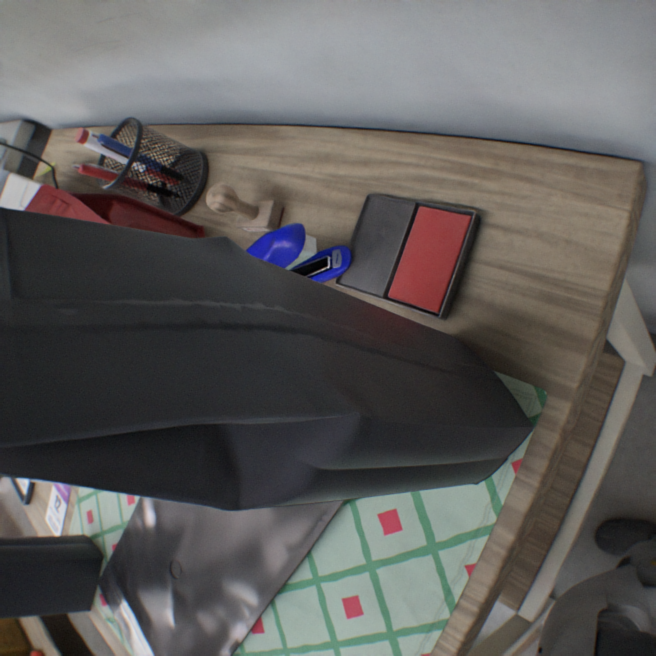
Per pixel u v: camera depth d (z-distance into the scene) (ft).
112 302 0.448
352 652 1.108
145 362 0.416
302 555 1.231
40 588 1.615
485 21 0.788
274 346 0.516
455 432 0.702
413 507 1.110
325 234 1.445
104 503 1.869
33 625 5.953
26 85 2.337
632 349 2.048
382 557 1.126
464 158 1.219
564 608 1.254
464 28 0.835
